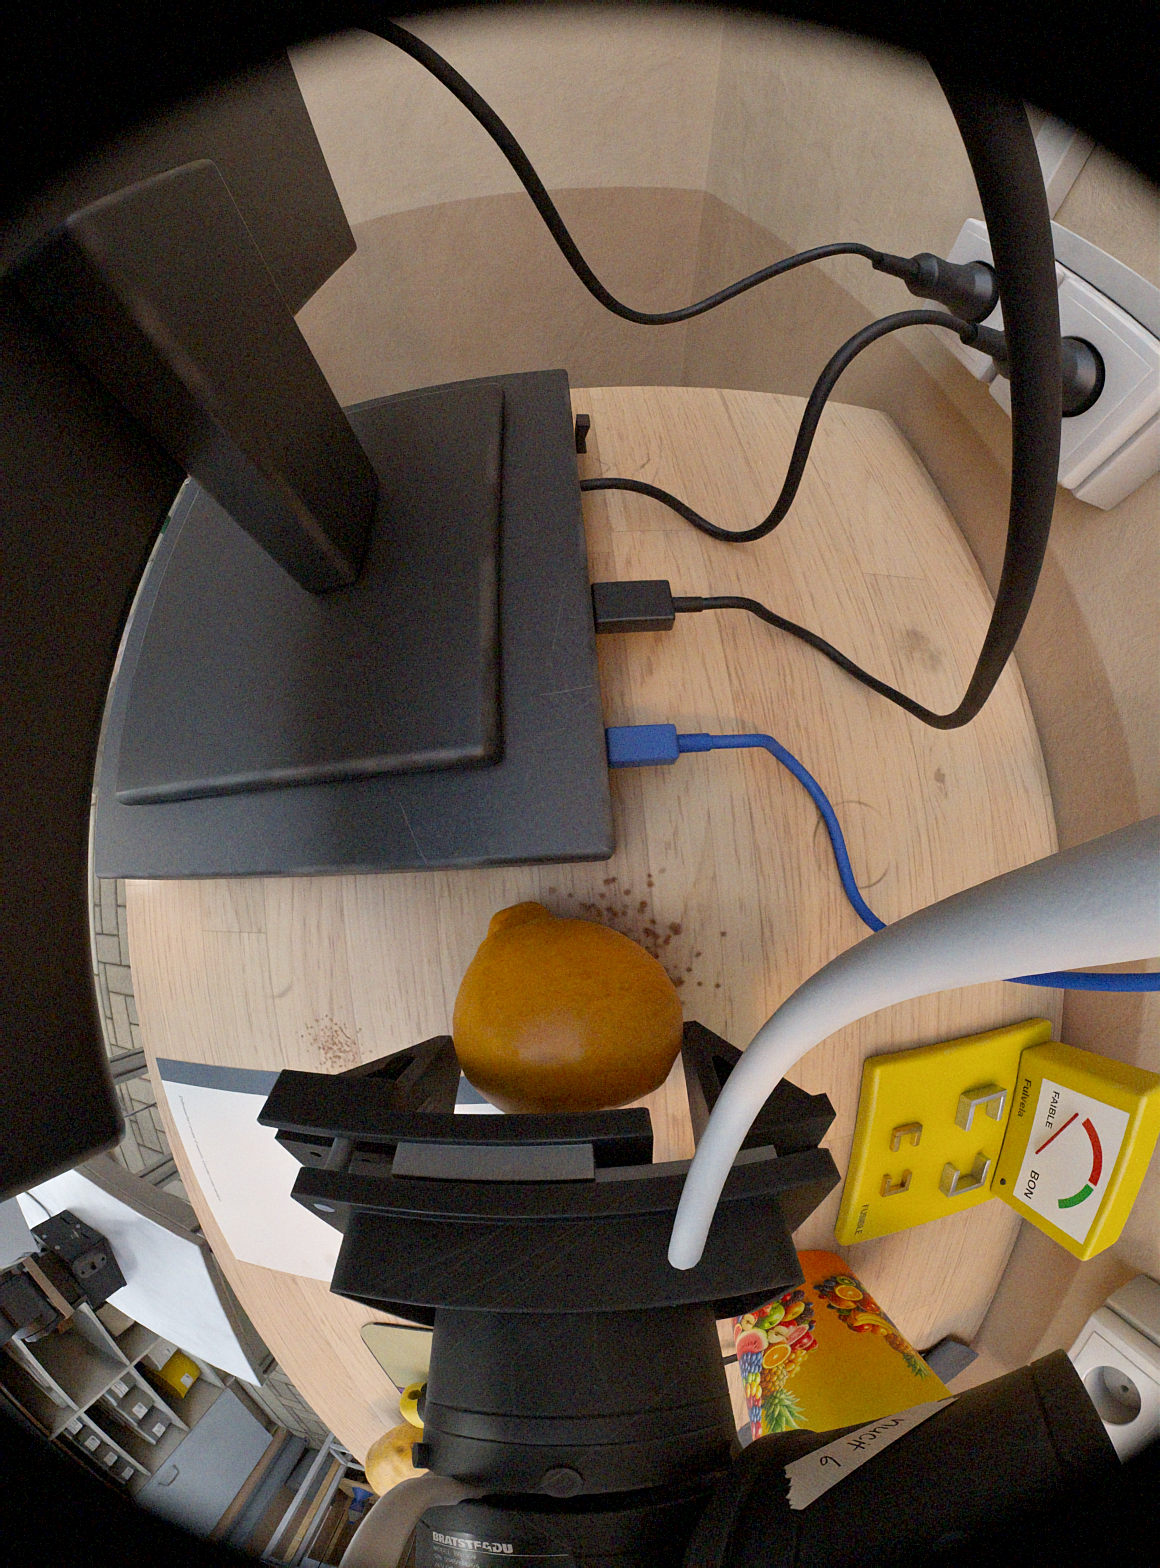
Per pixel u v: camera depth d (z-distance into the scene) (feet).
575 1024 0.353
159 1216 0.805
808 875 0.589
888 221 0.368
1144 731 0.408
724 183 0.746
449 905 0.591
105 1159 0.930
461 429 0.488
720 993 0.569
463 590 0.444
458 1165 0.241
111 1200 0.767
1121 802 0.463
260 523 0.317
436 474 0.474
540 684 0.468
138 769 0.424
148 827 0.454
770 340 1.111
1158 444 0.211
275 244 0.193
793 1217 0.238
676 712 0.625
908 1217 0.463
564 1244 0.193
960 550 0.671
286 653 0.439
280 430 0.261
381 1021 0.568
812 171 0.395
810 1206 0.229
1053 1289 0.320
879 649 0.637
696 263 1.368
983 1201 0.457
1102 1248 0.224
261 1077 0.551
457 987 0.575
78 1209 0.742
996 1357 0.324
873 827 0.597
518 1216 0.202
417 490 0.470
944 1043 0.535
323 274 0.296
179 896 0.596
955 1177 0.446
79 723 0.187
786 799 0.605
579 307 1.699
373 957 0.582
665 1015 0.390
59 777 0.173
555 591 0.484
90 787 0.199
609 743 0.513
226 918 0.591
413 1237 0.191
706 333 1.625
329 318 1.471
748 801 0.605
